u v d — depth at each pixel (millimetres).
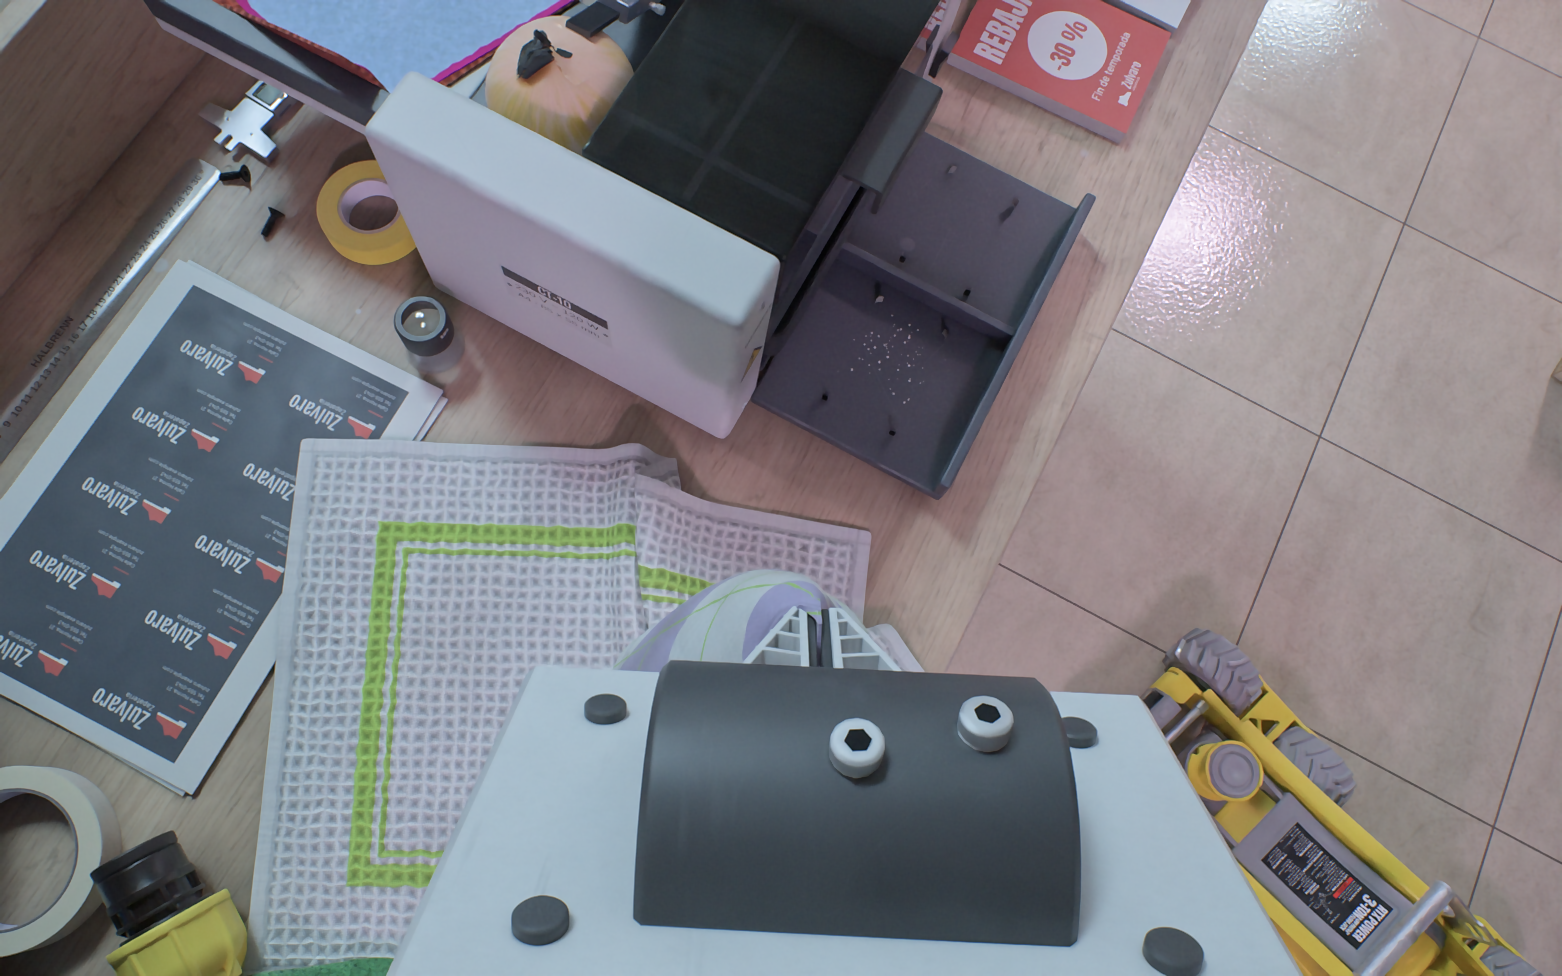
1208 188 1871
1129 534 1690
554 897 117
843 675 133
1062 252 762
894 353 756
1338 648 1667
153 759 664
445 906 117
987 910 115
